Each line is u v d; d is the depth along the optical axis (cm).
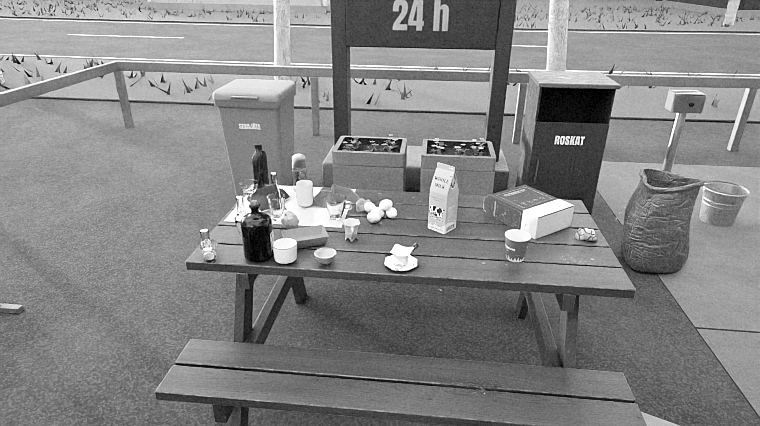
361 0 382.2
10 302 280.8
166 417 210.2
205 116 630.5
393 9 382.5
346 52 401.5
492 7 375.0
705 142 551.8
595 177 360.9
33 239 344.9
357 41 394.8
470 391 165.5
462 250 188.8
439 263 180.4
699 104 344.3
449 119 628.8
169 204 397.2
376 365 175.9
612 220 378.8
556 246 192.2
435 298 287.1
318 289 294.1
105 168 466.0
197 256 183.3
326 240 190.5
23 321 266.0
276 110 358.8
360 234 199.5
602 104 357.7
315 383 168.1
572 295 169.9
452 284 172.9
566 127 348.4
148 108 662.4
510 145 537.9
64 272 308.4
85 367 236.0
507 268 177.8
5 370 234.2
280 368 174.2
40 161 480.6
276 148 372.5
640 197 302.8
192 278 303.4
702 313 277.1
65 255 326.3
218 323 265.4
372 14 385.5
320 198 229.1
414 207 222.5
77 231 355.7
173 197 409.2
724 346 253.1
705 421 211.3
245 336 192.6
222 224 206.4
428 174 370.6
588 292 168.8
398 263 176.7
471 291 293.7
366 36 392.5
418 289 295.0
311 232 196.7
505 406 160.1
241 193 393.9
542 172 363.3
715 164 489.7
